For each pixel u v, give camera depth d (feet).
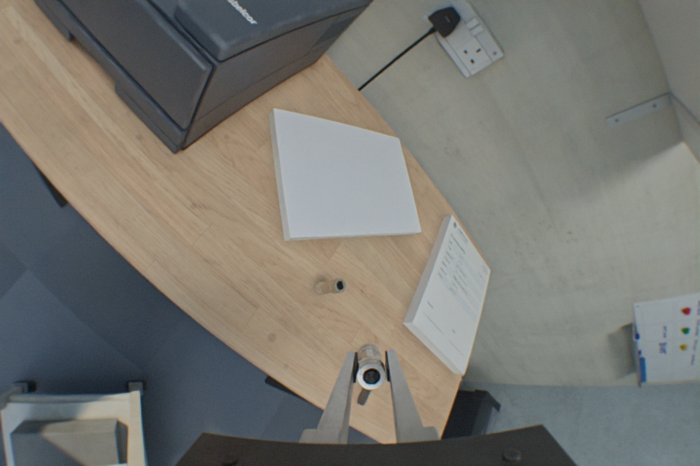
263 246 1.317
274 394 3.518
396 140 2.020
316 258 1.474
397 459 0.281
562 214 2.103
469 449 0.278
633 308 2.264
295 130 1.498
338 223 1.530
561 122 1.645
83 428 1.586
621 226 1.856
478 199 2.449
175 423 2.734
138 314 2.814
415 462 0.272
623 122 1.386
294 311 1.335
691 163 1.249
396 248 1.844
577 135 1.639
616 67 1.221
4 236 2.073
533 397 4.136
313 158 1.528
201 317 1.084
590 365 3.208
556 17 1.232
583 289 2.479
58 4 0.739
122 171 1.004
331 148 1.623
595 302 2.497
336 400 0.478
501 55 1.462
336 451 0.304
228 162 1.298
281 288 1.324
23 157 2.288
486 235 2.681
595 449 2.845
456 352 1.885
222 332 1.119
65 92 0.888
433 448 0.291
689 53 0.683
